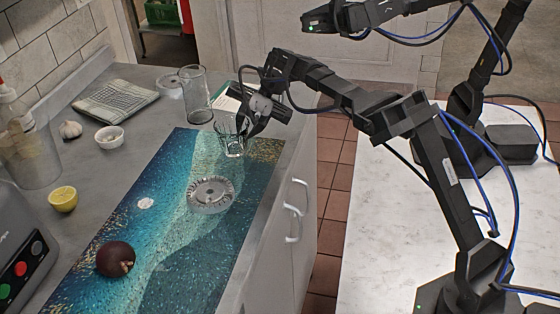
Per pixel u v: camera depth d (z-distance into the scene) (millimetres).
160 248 941
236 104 1327
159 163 1143
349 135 2685
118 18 1589
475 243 758
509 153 1167
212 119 1278
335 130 2727
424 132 743
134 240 960
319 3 2460
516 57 3278
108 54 1521
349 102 845
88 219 1012
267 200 1032
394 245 998
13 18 1163
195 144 1195
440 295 832
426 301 882
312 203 1583
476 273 744
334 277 1955
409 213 1065
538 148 1218
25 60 1216
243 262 906
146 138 1225
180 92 1385
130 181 1100
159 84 1394
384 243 1003
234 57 2824
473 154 1149
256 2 2531
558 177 1133
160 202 1040
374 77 2653
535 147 1152
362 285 926
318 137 2691
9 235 794
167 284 875
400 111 741
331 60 2641
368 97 827
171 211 1018
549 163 1172
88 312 837
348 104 849
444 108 1373
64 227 997
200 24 2812
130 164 1147
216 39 2847
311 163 1467
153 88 1416
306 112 903
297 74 951
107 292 867
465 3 942
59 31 1319
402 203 1090
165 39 3743
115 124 1260
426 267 951
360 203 1096
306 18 1043
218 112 1302
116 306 844
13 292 800
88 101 1331
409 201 1094
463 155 780
